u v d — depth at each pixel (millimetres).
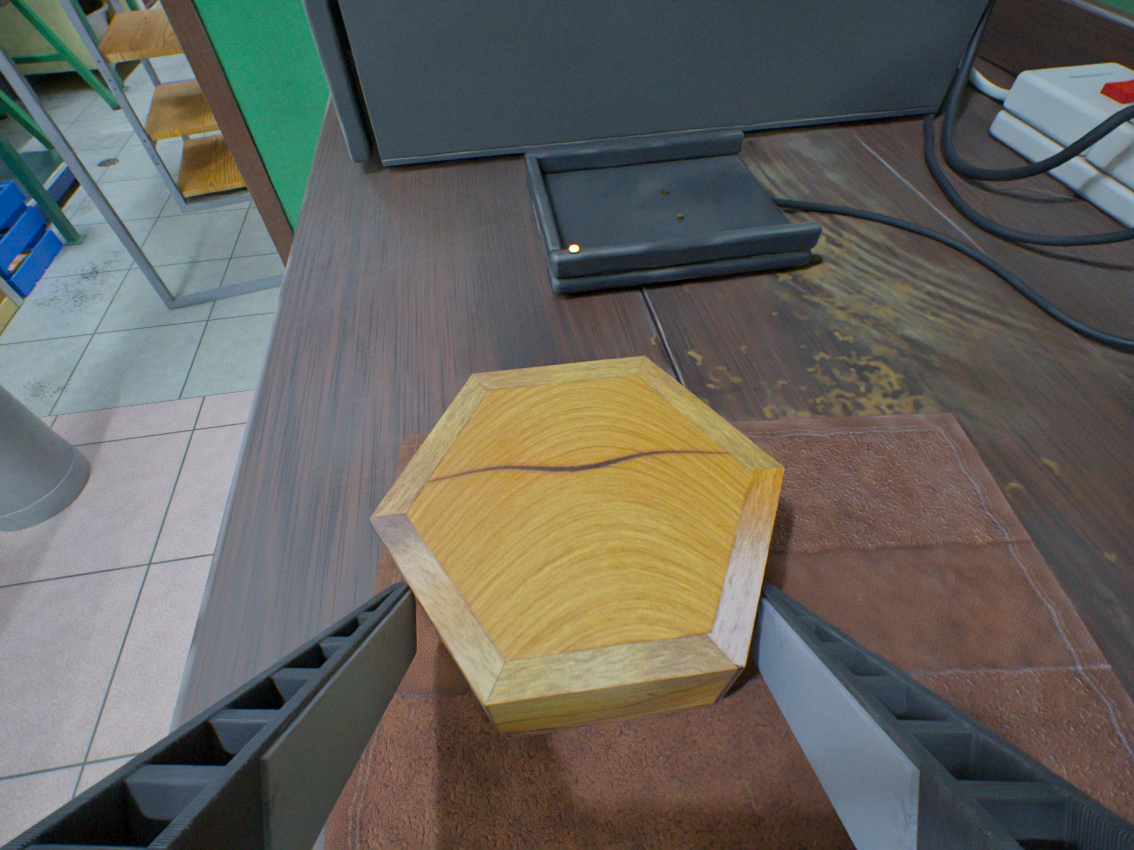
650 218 274
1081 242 250
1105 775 133
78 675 977
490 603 120
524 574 124
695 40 304
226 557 176
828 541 172
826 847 125
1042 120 312
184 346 1513
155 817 68
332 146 357
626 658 112
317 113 871
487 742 140
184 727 78
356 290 262
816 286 257
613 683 109
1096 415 206
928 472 188
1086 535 175
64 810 62
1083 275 258
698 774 134
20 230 1671
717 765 135
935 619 157
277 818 75
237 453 1279
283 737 77
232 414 1354
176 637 1015
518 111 317
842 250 273
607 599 120
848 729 86
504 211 303
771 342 234
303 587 170
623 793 132
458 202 310
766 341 234
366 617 117
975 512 178
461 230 292
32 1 2392
